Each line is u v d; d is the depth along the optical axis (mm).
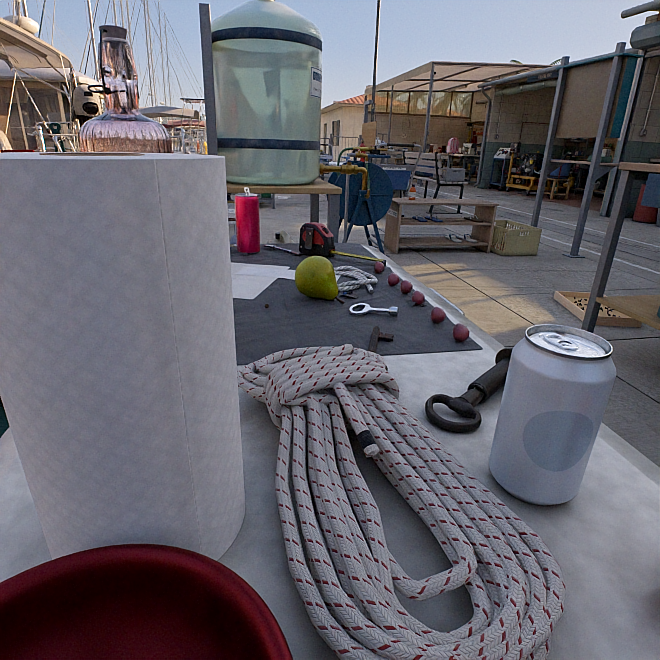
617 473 349
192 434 223
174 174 178
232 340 246
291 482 331
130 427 201
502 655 194
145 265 180
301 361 388
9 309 174
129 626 207
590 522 301
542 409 282
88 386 187
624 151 6399
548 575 238
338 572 238
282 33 1290
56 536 229
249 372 408
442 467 302
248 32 1278
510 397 304
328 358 387
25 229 160
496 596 230
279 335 583
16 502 301
